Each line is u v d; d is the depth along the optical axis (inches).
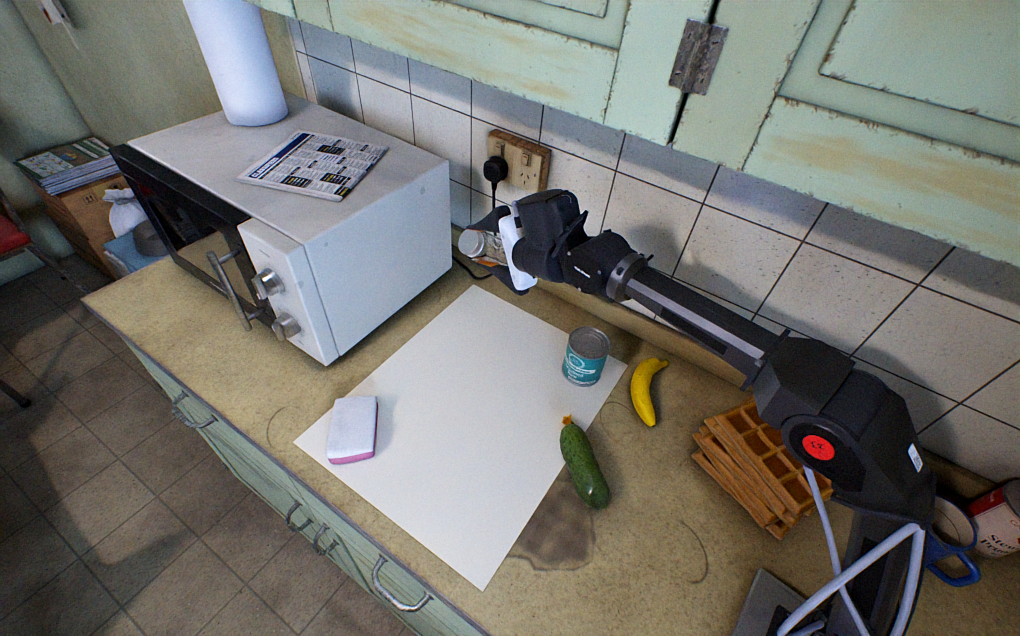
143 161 30.59
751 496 27.42
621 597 24.78
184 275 38.57
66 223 80.23
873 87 11.82
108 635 50.34
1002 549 26.76
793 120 13.11
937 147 11.75
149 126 68.30
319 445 29.26
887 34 11.10
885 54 11.33
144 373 72.96
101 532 57.14
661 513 28.04
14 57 72.16
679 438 31.66
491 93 32.57
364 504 27.05
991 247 12.33
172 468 63.17
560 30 15.42
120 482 61.38
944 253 23.42
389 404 31.66
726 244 29.52
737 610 24.79
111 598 52.63
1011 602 26.13
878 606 16.97
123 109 69.90
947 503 26.14
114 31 57.49
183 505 60.03
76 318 79.30
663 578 25.58
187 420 34.79
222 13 29.48
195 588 53.91
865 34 11.31
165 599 52.96
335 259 28.62
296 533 58.79
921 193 12.48
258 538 58.05
